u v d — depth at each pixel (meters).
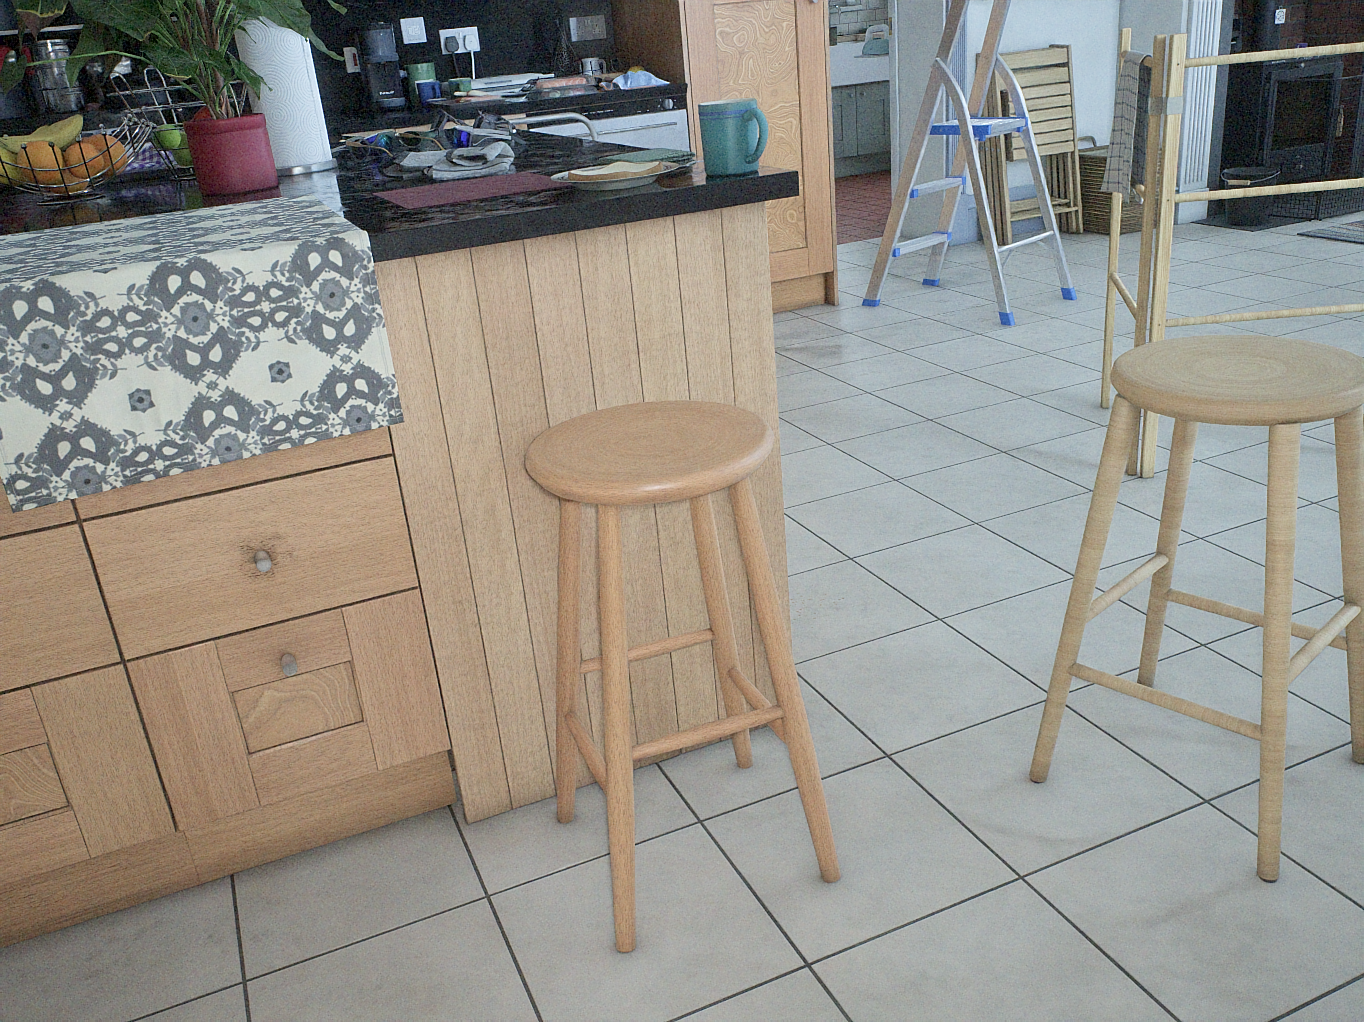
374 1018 1.475
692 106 4.238
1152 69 2.517
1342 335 3.766
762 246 1.697
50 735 1.519
